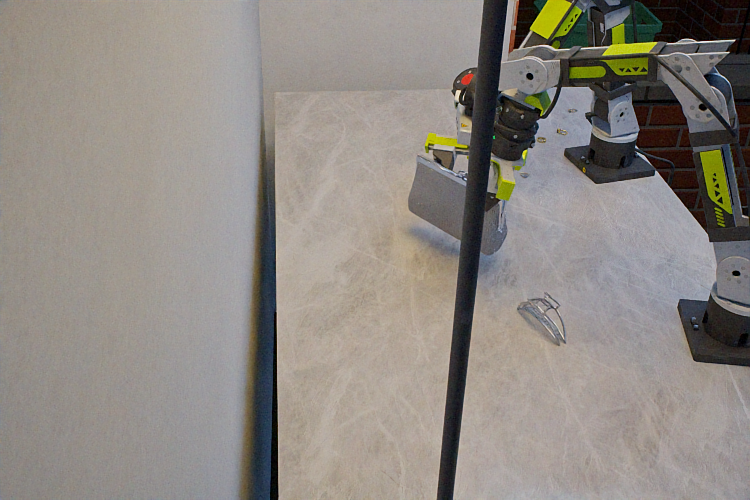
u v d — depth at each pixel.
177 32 0.666
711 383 1.252
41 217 0.305
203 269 0.798
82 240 0.362
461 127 1.312
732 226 1.226
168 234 0.595
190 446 0.678
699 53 1.137
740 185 2.762
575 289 1.444
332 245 1.541
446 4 2.172
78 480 0.345
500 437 1.151
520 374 1.259
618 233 1.599
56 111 0.328
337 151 1.858
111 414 0.407
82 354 0.357
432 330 1.342
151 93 0.541
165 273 0.577
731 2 4.134
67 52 0.346
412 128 1.966
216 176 0.945
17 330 0.277
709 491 1.080
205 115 0.850
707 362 1.290
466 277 0.755
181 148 0.671
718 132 1.167
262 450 1.757
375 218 1.624
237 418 1.145
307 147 1.871
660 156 2.678
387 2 2.157
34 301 0.295
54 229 0.321
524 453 1.127
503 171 1.323
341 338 1.320
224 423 0.963
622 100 1.714
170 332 0.592
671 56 1.149
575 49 1.252
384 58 2.237
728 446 1.147
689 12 4.525
